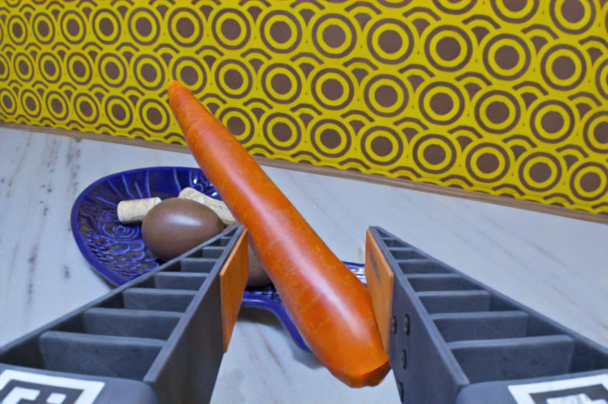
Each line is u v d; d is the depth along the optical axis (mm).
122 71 658
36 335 84
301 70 576
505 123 527
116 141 704
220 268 129
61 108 731
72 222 468
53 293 427
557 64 473
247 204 183
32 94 737
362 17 520
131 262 443
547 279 442
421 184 595
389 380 352
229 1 558
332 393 343
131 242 475
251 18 561
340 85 570
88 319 97
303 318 161
